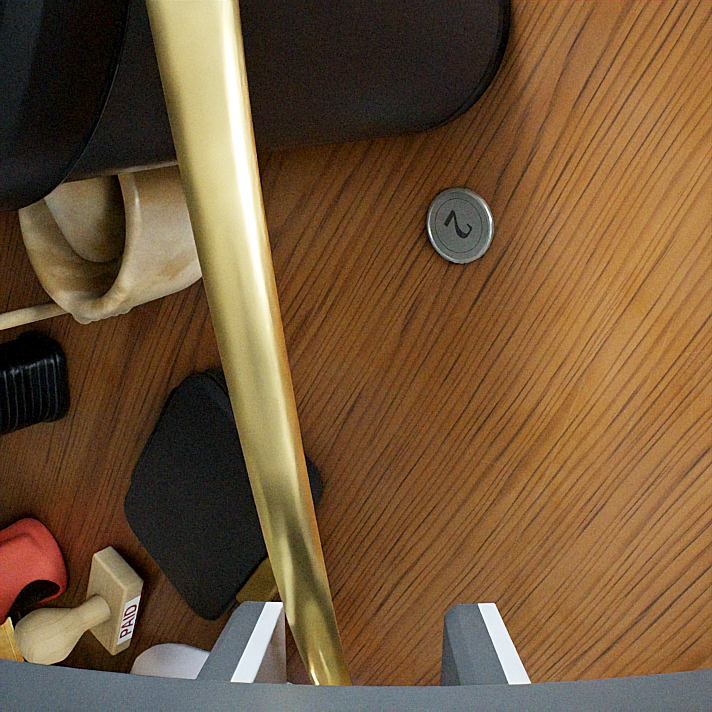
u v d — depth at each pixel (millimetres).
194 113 102
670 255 227
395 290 290
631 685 79
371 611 335
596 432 254
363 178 287
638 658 261
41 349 427
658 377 237
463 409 284
